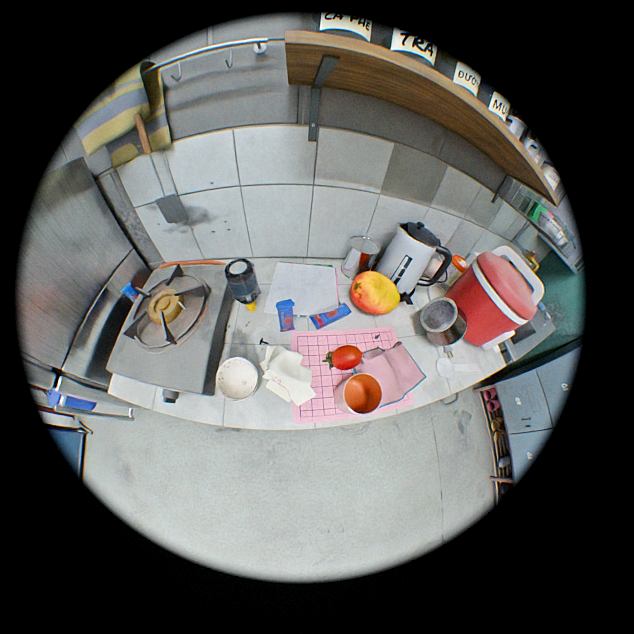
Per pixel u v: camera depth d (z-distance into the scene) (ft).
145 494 1.240
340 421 0.943
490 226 1.367
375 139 0.900
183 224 1.430
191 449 2.235
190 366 0.879
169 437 2.278
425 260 1.223
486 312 0.982
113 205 1.035
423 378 1.093
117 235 1.166
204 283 1.289
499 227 1.340
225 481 1.942
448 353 1.239
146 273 1.726
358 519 1.486
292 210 1.453
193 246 1.679
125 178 0.863
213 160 0.990
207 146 0.886
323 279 1.719
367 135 0.889
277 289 1.611
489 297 0.937
